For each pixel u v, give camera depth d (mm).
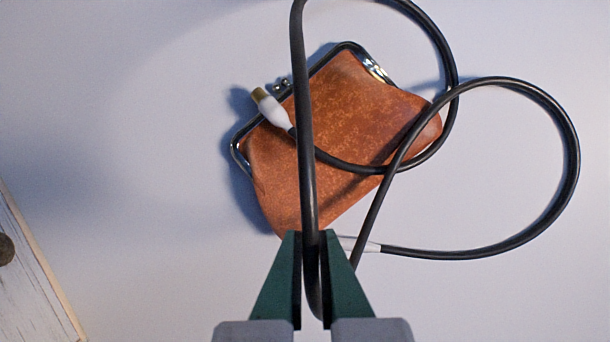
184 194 269
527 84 235
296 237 126
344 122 231
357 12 245
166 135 265
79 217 278
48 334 262
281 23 250
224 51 255
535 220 253
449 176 254
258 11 250
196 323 281
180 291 279
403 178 256
